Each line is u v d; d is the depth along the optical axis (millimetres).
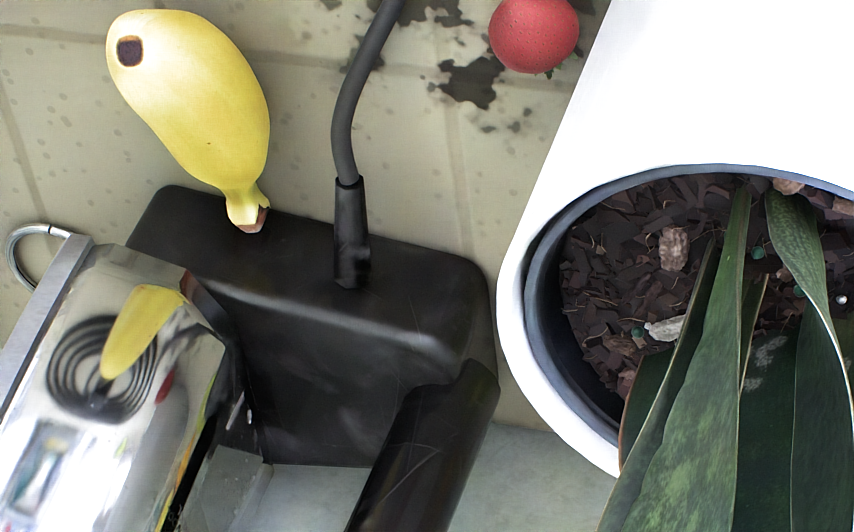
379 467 569
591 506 650
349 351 587
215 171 562
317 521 657
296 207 608
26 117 612
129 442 547
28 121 613
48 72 594
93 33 577
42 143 619
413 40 543
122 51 510
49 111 607
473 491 660
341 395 604
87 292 571
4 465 537
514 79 543
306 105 574
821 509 359
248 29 558
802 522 366
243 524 611
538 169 566
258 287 585
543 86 542
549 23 500
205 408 567
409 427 576
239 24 558
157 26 510
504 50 506
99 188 627
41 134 616
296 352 595
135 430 549
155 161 610
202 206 606
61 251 581
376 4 537
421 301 585
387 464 568
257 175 572
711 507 365
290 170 596
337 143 548
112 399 550
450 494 568
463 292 591
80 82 594
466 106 556
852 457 345
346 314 580
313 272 590
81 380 553
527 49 503
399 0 524
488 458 669
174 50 513
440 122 564
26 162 628
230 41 542
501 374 639
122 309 568
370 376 593
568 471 662
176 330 569
